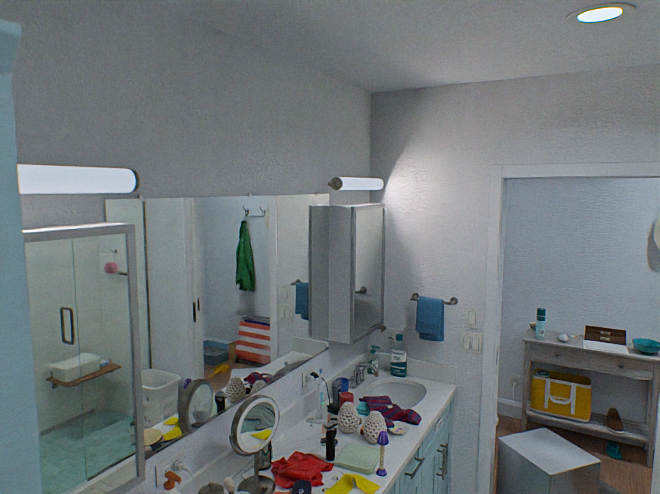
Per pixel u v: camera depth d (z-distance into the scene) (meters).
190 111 1.547
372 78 2.369
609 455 3.529
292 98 2.048
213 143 1.647
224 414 1.790
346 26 1.600
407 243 2.725
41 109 1.139
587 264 3.712
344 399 2.225
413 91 2.614
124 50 1.323
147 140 1.408
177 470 1.564
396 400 2.753
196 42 1.551
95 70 1.252
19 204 0.589
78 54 1.210
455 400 2.687
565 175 2.288
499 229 2.464
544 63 2.078
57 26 1.161
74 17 1.196
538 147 2.344
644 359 3.308
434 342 2.710
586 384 3.729
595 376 3.770
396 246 2.759
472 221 2.535
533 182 3.835
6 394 0.590
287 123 2.027
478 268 2.546
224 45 1.665
